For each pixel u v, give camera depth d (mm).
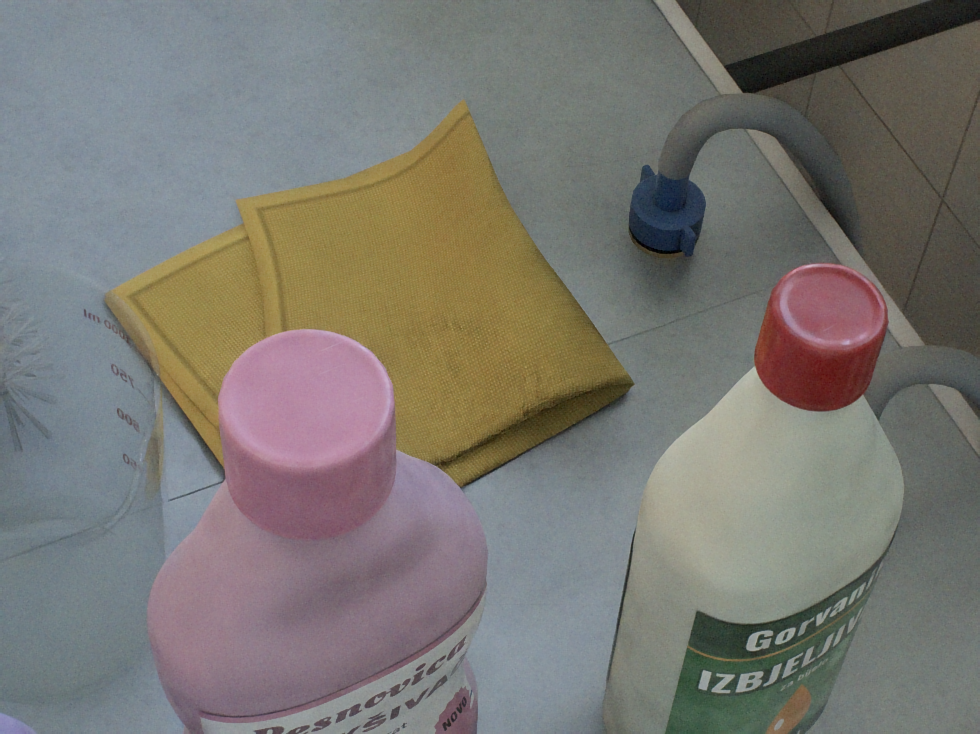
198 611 573
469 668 694
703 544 607
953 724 769
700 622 629
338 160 933
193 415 839
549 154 940
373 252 891
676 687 672
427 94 961
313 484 519
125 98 952
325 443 519
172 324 865
